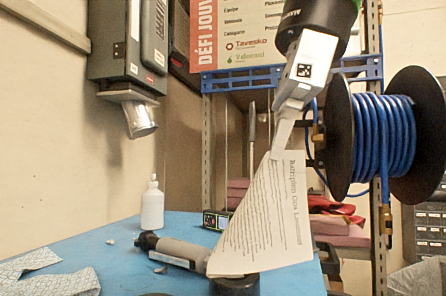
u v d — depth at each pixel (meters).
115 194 0.767
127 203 0.826
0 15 0.459
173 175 1.174
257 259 0.289
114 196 0.762
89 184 0.665
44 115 0.541
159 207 0.643
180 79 1.232
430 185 0.473
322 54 0.263
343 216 1.115
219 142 1.925
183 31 1.296
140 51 0.675
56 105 0.570
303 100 0.311
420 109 0.504
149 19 0.685
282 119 0.308
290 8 0.312
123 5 0.637
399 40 1.637
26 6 0.488
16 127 0.484
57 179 0.571
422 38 1.604
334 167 0.634
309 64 0.262
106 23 0.648
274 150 0.316
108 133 0.740
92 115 0.678
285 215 0.312
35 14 0.506
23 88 0.498
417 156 0.518
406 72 0.558
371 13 0.786
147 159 0.951
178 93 1.243
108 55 0.642
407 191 0.562
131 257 0.456
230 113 1.913
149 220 0.630
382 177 0.494
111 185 0.750
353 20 0.308
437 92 0.448
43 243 0.535
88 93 0.665
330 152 0.684
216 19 0.909
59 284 0.344
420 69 0.502
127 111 0.719
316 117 0.634
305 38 0.265
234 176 1.881
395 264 1.585
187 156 1.350
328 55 0.262
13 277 0.361
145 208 0.633
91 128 0.674
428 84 0.475
